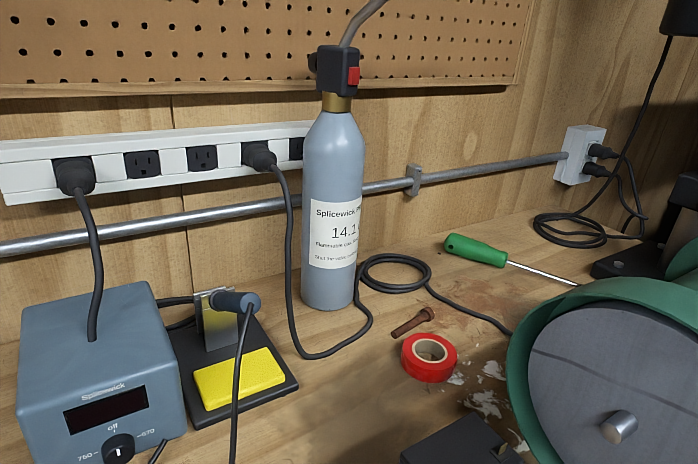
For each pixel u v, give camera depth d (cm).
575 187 102.6
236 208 55.7
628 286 27.5
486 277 68.8
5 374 45.2
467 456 29.0
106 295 42.6
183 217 52.4
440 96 68.8
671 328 25.0
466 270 70.3
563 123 89.4
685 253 45.4
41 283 49.0
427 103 68.0
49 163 41.6
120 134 46.2
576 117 91.0
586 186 105.2
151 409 36.0
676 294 26.0
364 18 43.4
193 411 40.6
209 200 55.5
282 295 60.8
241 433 40.9
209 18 44.8
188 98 49.1
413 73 61.3
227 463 38.1
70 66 40.3
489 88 73.9
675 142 121.4
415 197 75.3
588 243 80.4
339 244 53.4
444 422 43.5
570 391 31.5
